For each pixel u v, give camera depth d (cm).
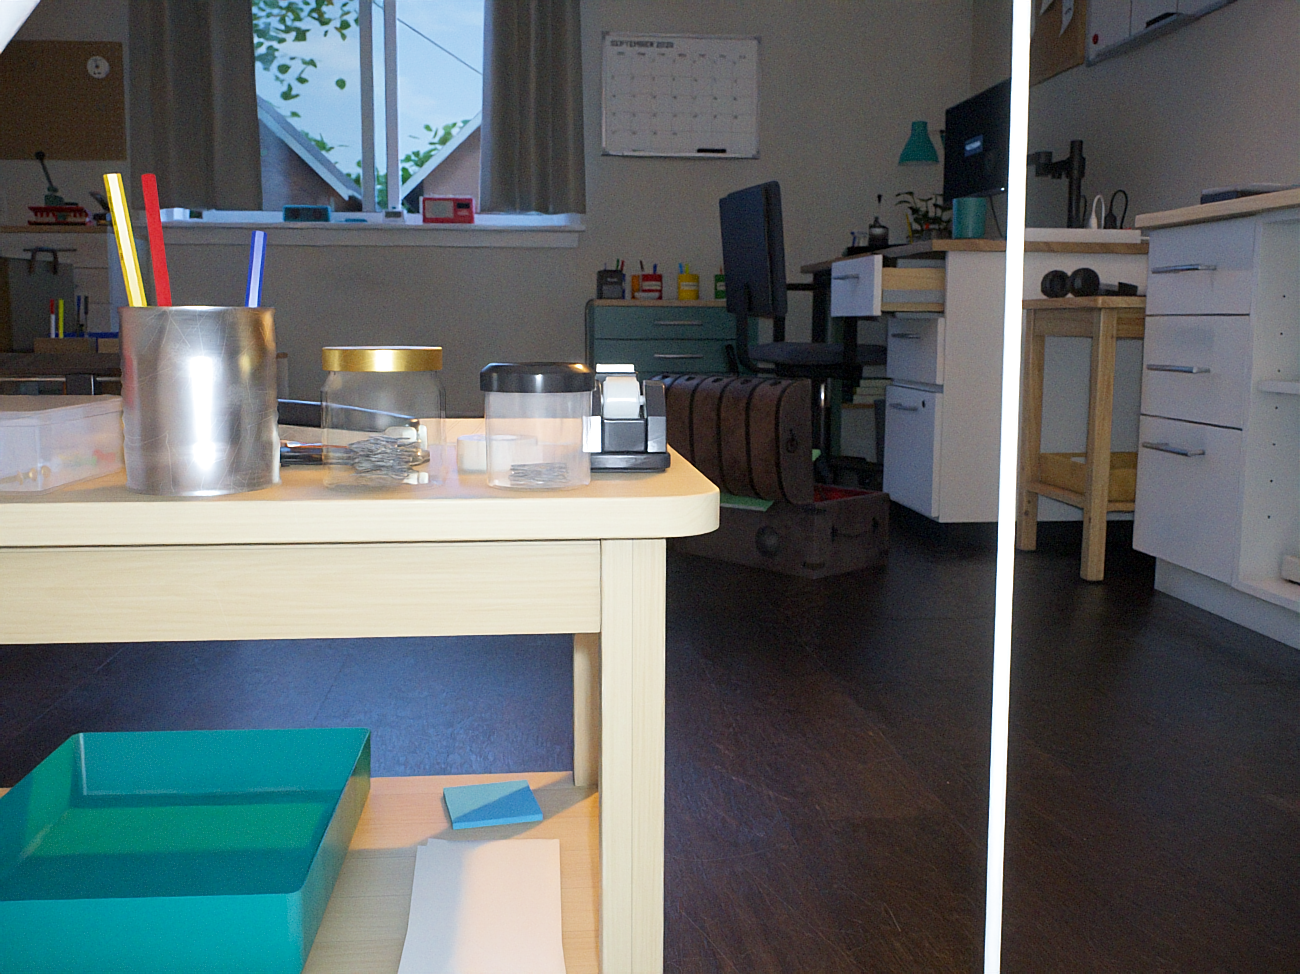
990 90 354.2
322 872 83.6
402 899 87.7
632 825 68.3
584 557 66.6
